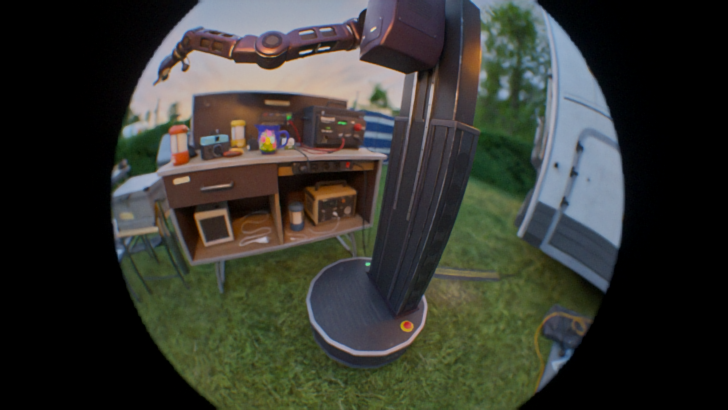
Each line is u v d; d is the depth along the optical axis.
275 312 0.724
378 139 3.825
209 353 0.375
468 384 0.419
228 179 0.550
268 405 0.282
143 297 0.330
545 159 0.764
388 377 0.504
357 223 1.121
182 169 0.408
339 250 1.279
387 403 0.386
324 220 1.038
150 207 0.406
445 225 0.459
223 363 0.371
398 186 0.553
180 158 0.422
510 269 1.186
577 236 0.577
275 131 0.651
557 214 0.721
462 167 0.397
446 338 0.672
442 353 0.603
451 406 0.336
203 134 0.700
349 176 1.267
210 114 0.684
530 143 3.185
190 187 0.456
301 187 1.231
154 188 0.443
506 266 1.218
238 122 0.737
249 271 0.923
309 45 0.330
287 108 0.957
